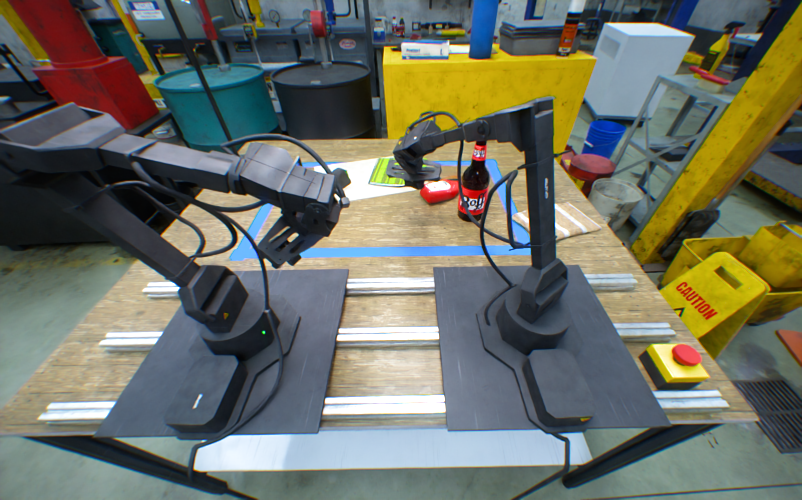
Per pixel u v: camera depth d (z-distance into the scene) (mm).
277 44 2942
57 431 533
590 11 9704
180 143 3508
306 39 2928
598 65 3786
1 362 1549
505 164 1234
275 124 1908
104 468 1211
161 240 460
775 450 1227
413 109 1609
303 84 1607
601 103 3556
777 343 1571
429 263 825
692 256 1534
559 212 965
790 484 1150
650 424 497
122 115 1677
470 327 635
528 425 498
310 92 1560
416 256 846
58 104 1750
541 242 475
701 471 1179
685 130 3598
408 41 1509
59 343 1624
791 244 1475
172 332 635
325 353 596
